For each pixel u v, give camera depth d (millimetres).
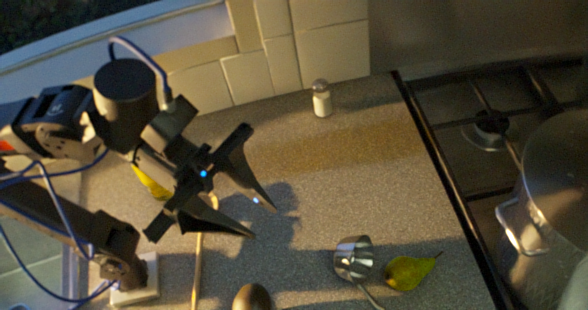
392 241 888
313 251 881
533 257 715
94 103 444
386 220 906
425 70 1062
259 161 965
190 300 843
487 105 1016
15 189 604
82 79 838
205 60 903
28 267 1067
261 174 952
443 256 876
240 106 1030
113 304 827
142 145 490
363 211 914
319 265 869
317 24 904
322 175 949
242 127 543
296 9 860
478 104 1072
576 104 1029
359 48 987
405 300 842
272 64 961
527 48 1103
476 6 962
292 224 904
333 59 995
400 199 925
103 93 415
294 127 1001
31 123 449
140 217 915
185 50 867
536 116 1060
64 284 854
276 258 875
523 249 652
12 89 838
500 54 1090
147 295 831
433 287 852
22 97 825
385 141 984
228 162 506
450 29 1004
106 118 441
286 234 895
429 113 1059
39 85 837
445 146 1020
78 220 679
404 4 918
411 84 1047
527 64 1074
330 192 932
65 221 536
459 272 864
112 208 925
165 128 414
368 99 1034
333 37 944
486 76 1080
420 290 850
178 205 469
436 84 1065
